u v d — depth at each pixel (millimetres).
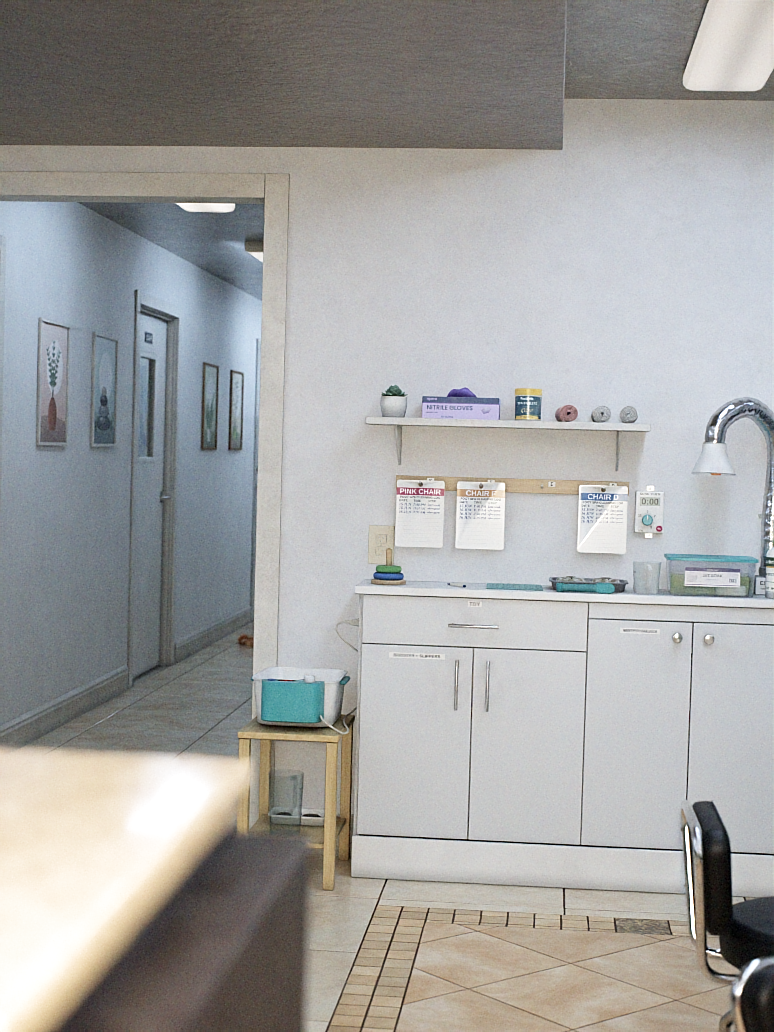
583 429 5037
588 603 5010
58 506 7570
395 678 5054
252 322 12241
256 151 5302
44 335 7262
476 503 5240
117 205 7779
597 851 5000
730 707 4958
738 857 4959
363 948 4356
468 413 5112
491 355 5251
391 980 4092
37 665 7329
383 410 5165
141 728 7670
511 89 4367
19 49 4062
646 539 5223
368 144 5206
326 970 4157
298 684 4924
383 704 5060
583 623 4993
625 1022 3828
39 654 7353
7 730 6901
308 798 5357
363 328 5288
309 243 5295
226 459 11431
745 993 2304
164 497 9657
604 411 5048
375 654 5058
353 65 4145
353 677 5329
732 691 4956
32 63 4209
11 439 6883
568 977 4153
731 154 5157
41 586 7353
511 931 4545
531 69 4134
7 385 6810
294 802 5362
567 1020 3832
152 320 9442
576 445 5235
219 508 11243
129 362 8751
